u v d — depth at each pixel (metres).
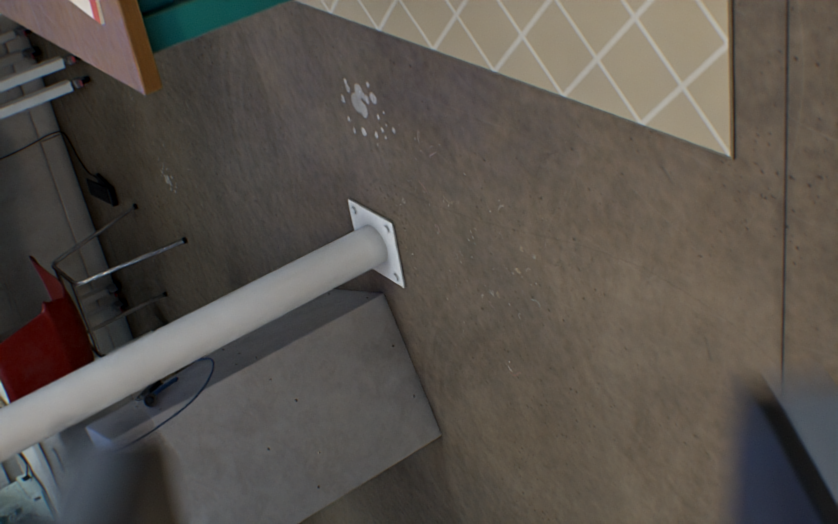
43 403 2.661
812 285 1.898
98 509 0.084
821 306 1.903
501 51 2.293
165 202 4.452
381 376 3.239
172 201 4.378
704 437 2.324
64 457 0.091
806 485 0.081
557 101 2.229
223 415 3.015
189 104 3.795
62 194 5.343
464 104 2.492
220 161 3.795
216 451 3.008
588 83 2.123
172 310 5.038
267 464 3.079
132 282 5.376
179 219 4.405
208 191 4.012
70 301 4.373
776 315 1.999
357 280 3.339
